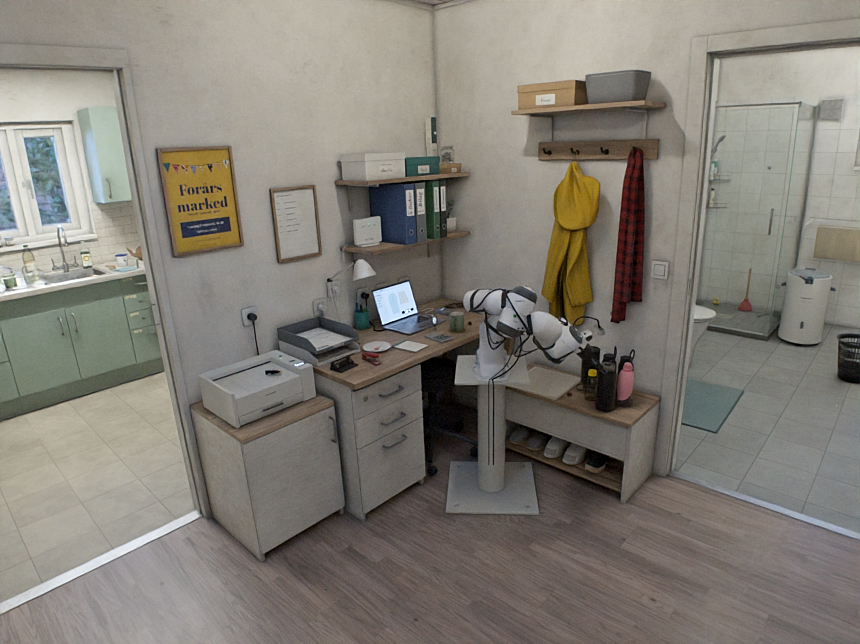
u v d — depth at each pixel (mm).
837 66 4479
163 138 2170
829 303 4986
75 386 4043
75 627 1986
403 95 3061
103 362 4107
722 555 2244
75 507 2725
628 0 2358
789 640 1816
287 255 2699
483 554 2334
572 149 2654
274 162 2558
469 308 2465
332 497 2541
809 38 1932
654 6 2291
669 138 2396
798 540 2295
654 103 2275
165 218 2238
